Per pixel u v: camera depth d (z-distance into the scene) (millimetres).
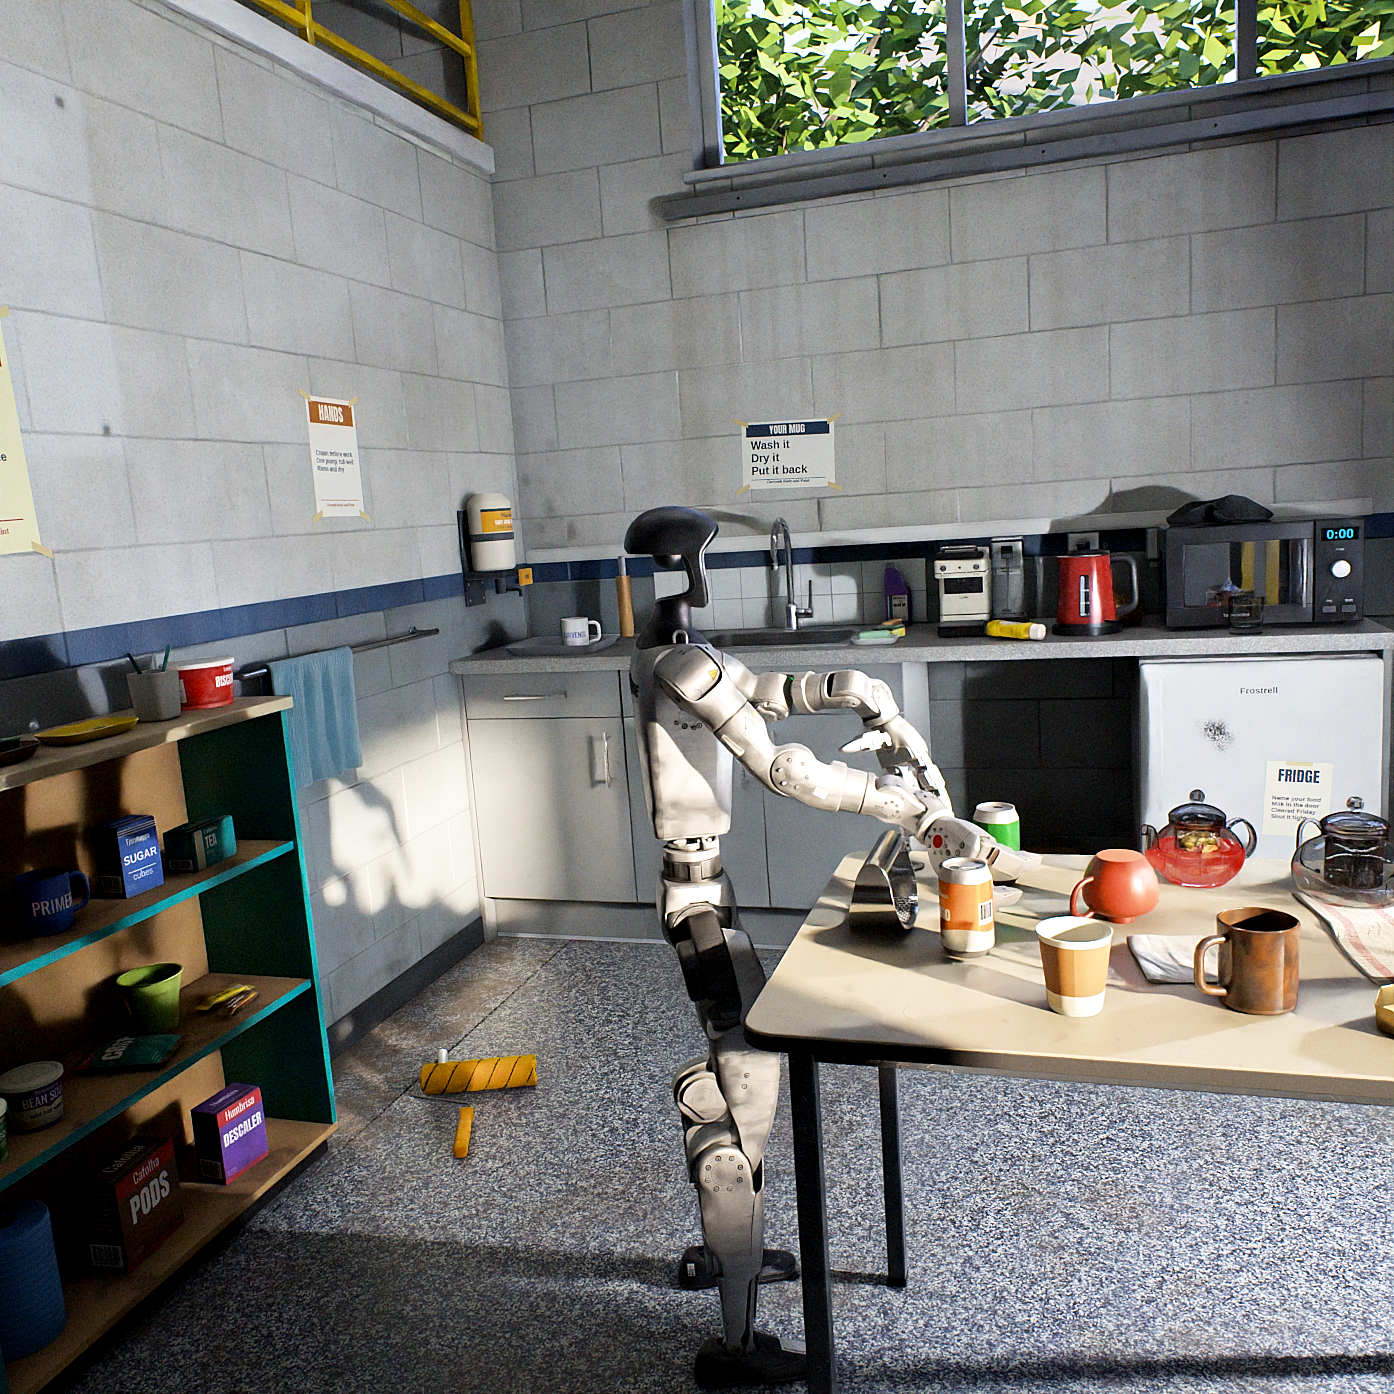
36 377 2207
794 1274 2067
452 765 3643
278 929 2514
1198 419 3436
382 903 3267
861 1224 2195
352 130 3195
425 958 3462
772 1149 2471
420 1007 3329
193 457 2597
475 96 3852
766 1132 1758
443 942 3574
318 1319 2037
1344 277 3266
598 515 4040
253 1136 2415
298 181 2968
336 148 3123
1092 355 3492
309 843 2962
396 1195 2399
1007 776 3776
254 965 2550
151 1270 2091
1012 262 3513
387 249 3352
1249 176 3293
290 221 2934
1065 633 3192
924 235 3574
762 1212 1772
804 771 1614
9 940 1951
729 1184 1756
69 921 1983
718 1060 1728
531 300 3980
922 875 1827
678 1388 1818
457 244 3731
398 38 3964
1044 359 3533
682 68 3704
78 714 2286
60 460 2256
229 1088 2431
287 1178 2459
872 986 1427
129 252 2431
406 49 3962
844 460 3760
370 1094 2836
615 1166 2448
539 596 4158
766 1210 2259
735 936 1723
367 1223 2309
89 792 2287
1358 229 3238
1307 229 3274
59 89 2269
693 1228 2219
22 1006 2134
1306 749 2945
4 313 2141
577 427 4008
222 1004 2389
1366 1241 2047
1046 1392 1758
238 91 2758
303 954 2506
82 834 2269
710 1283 2043
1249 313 3350
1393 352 3262
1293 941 1264
